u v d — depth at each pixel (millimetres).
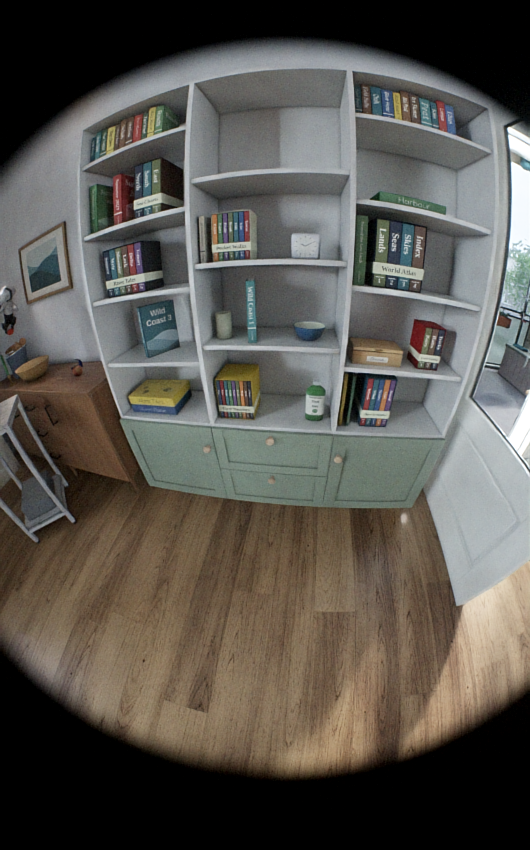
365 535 1246
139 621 780
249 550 1182
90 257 754
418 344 901
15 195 648
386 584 990
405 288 769
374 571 1059
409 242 677
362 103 397
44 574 820
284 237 909
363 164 687
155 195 636
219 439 1127
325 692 572
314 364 1219
